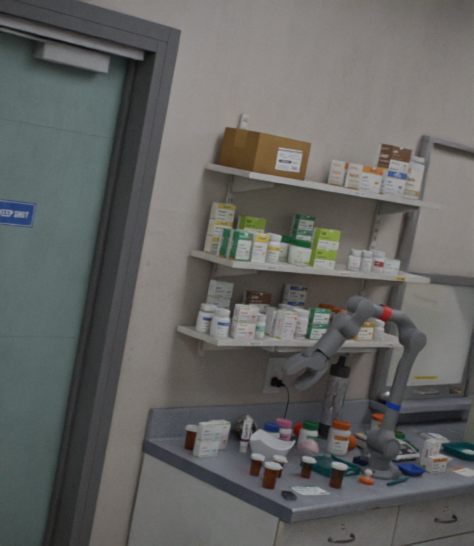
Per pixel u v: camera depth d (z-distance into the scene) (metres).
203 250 3.516
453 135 4.335
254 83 3.519
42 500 3.393
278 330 3.589
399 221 4.207
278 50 3.564
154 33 3.182
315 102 3.738
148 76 3.220
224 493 3.256
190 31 3.290
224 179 3.515
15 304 3.171
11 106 3.026
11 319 3.173
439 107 4.233
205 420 3.654
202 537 3.309
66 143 3.178
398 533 3.517
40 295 3.226
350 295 4.091
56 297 3.268
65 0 2.949
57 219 3.212
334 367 3.957
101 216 3.315
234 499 3.228
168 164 3.339
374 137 3.997
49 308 3.259
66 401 3.377
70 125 3.175
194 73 3.335
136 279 3.329
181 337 3.529
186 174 3.398
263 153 3.353
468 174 4.464
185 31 3.276
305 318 3.649
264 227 3.596
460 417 4.765
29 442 3.311
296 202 3.776
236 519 3.218
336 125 3.838
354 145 3.928
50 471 3.391
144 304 3.389
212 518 3.285
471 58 4.312
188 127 3.364
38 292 3.219
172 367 3.529
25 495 3.342
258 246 3.424
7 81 3.001
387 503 3.392
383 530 3.454
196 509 3.333
